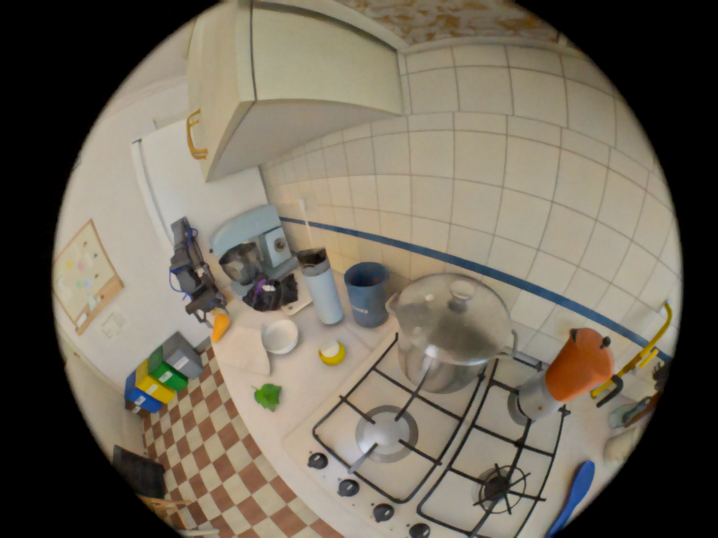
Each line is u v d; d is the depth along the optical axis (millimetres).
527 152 180
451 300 272
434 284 316
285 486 594
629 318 108
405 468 227
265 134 248
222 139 176
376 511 148
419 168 336
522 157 192
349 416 331
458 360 211
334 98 167
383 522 133
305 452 262
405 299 309
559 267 231
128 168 405
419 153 315
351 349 485
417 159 326
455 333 231
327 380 414
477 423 271
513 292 334
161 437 548
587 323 208
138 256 750
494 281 358
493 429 248
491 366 370
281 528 317
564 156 134
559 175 159
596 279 171
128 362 665
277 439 285
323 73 134
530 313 320
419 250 456
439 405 325
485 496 127
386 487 198
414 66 187
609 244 128
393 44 139
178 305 1190
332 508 164
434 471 211
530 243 260
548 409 173
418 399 346
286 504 484
